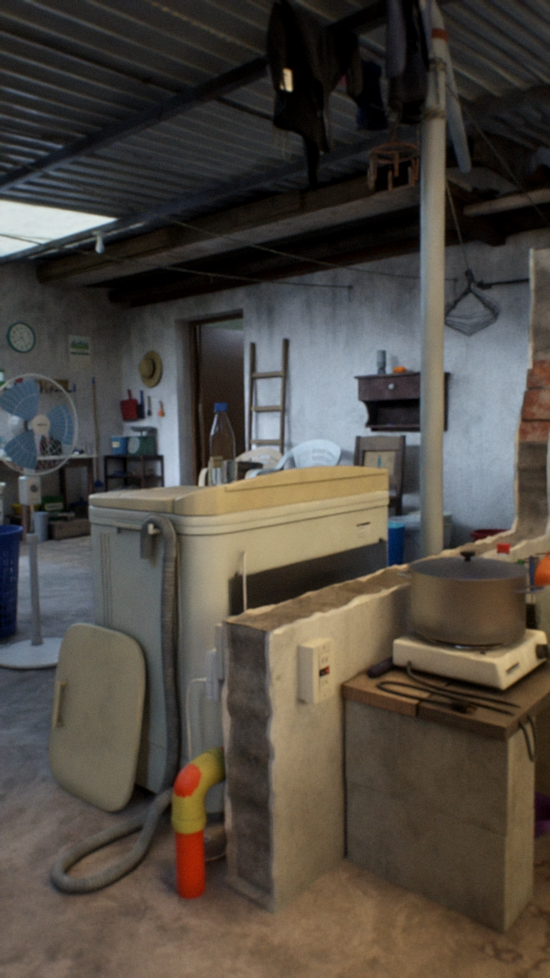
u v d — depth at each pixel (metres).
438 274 2.317
